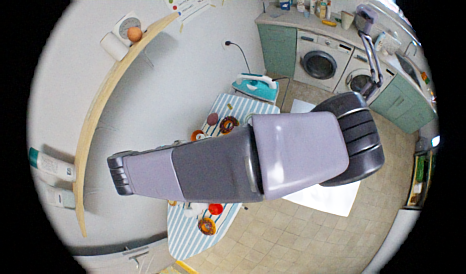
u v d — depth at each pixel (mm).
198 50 643
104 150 357
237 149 73
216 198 79
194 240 499
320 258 702
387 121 934
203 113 915
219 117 711
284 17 889
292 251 887
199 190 82
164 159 89
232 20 746
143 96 476
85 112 248
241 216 1236
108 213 365
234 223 1223
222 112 717
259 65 1499
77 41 109
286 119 78
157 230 781
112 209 395
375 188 775
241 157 71
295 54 1213
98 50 211
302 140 73
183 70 620
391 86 560
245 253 1028
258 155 69
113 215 395
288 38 1042
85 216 214
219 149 77
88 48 168
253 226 1155
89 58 192
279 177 63
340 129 76
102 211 329
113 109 363
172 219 575
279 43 1166
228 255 1059
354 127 69
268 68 1660
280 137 72
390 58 399
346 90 1163
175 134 742
